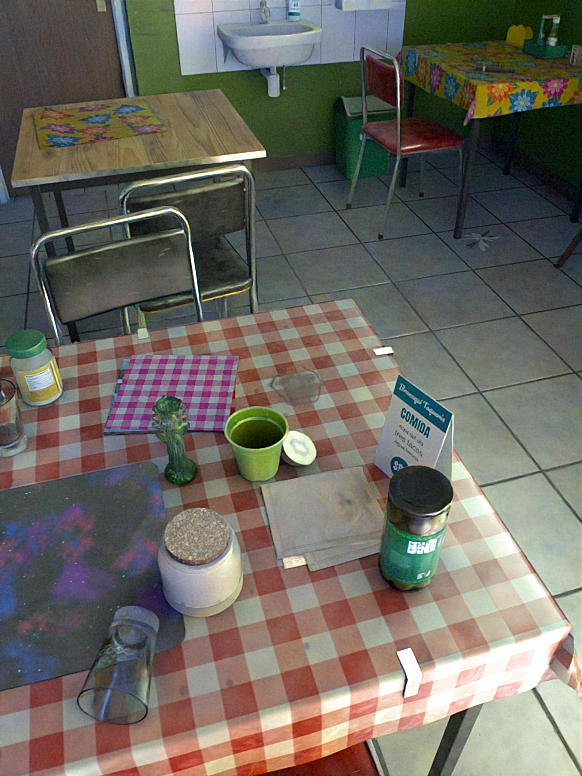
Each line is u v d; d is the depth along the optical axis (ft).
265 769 2.518
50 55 10.705
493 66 9.251
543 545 5.767
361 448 3.320
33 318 8.780
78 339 7.710
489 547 2.830
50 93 11.075
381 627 2.542
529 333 8.344
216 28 10.892
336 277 9.513
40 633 2.529
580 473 6.436
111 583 2.708
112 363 3.910
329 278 9.493
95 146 6.958
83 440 3.392
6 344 3.406
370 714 2.508
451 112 13.072
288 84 11.843
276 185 12.245
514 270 9.623
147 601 2.640
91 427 3.469
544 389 7.463
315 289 9.256
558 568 5.575
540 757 4.376
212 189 5.766
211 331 4.160
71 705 2.312
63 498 3.075
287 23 10.809
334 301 4.420
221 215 5.998
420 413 2.883
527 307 8.827
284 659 2.445
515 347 8.109
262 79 11.660
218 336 4.115
